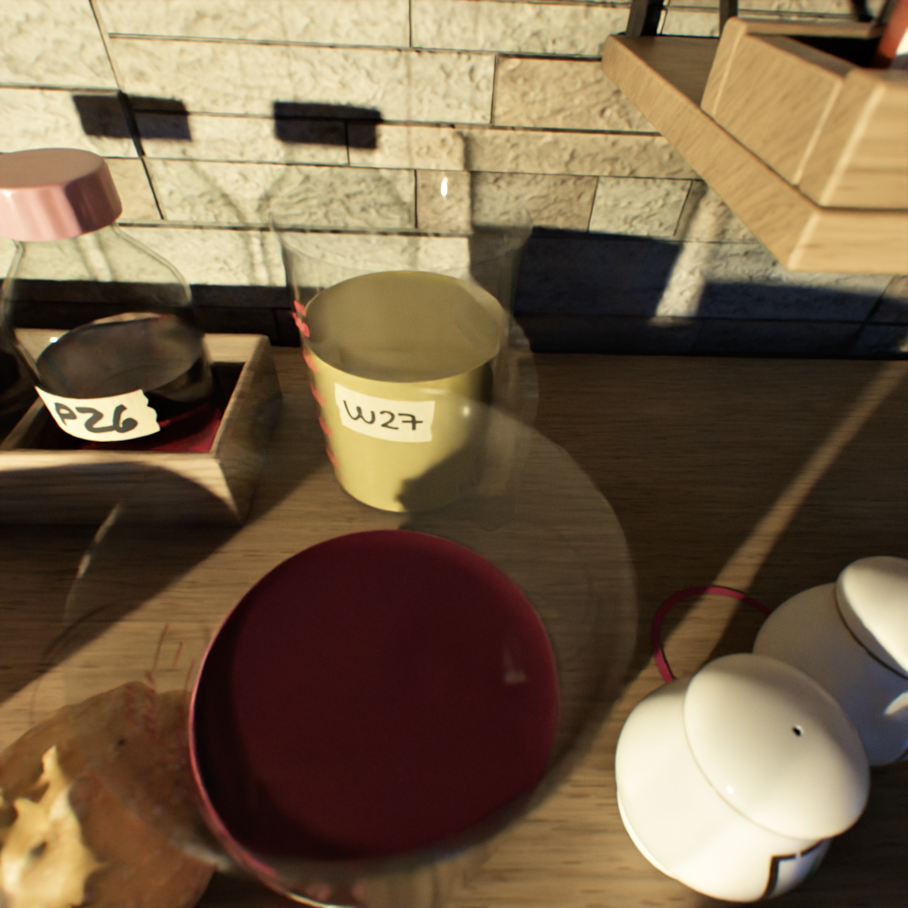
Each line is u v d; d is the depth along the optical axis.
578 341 0.381
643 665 0.219
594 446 0.307
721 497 0.284
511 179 0.309
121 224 0.323
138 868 0.126
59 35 0.260
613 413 0.327
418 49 0.267
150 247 0.330
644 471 0.295
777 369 0.365
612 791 0.187
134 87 0.275
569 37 0.263
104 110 0.280
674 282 0.355
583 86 0.275
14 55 0.266
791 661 0.176
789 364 0.370
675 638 0.228
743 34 0.144
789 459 0.305
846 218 0.114
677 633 0.229
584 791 0.187
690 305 0.367
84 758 0.131
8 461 0.225
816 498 0.286
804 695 0.136
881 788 0.191
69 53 0.265
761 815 0.122
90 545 0.248
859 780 0.125
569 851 0.175
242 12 0.255
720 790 0.127
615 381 0.349
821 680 0.167
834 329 0.381
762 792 0.122
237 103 0.281
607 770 0.192
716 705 0.135
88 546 0.248
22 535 0.251
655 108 0.197
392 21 0.258
